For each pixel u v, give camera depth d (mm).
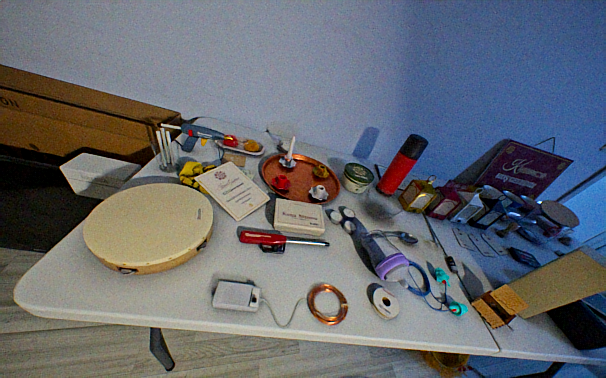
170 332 883
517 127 897
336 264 489
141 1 635
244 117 871
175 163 584
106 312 310
